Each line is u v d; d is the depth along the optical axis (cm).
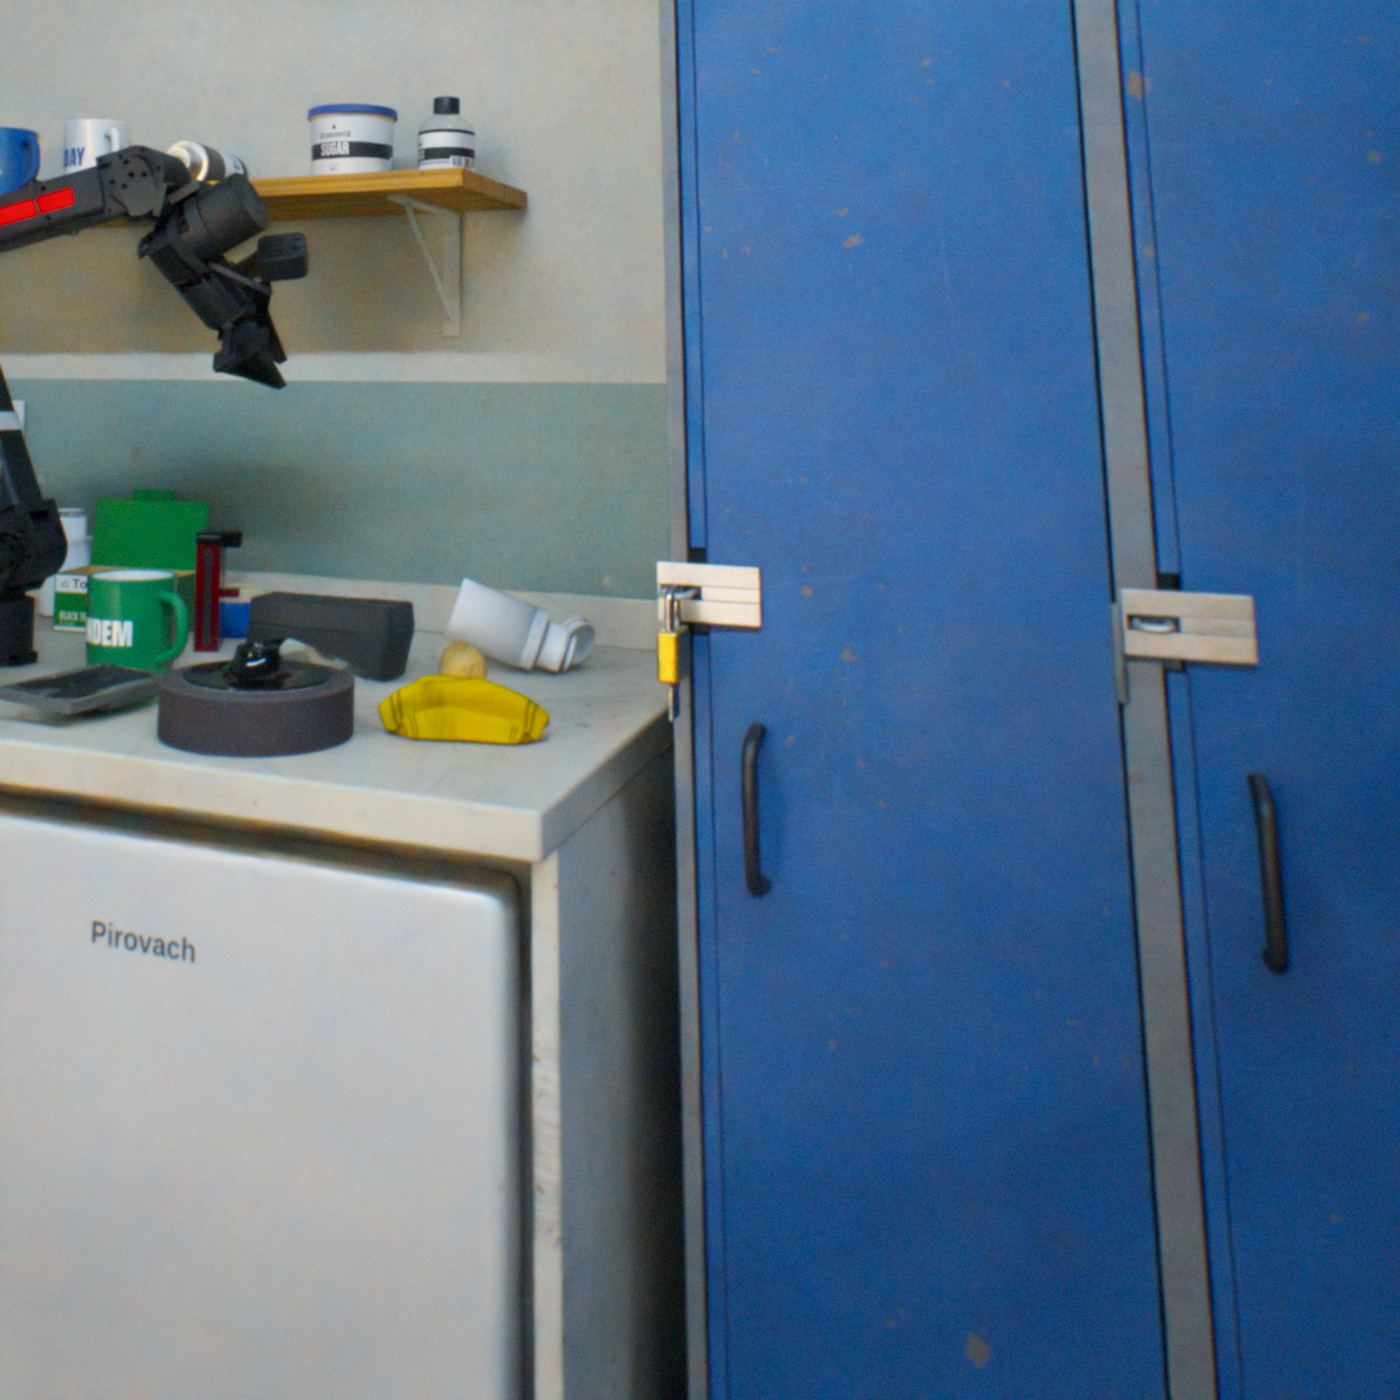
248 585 156.4
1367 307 89.1
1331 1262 83.0
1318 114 91.8
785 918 97.6
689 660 101.2
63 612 154.9
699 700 102.0
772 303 104.0
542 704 121.3
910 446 98.8
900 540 98.2
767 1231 95.3
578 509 153.2
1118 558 92.6
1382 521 87.2
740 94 107.2
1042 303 96.7
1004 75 99.8
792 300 103.5
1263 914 86.8
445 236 163.5
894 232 101.3
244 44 179.3
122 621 126.1
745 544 102.3
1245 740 88.4
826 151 104.0
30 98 192.0
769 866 98.5
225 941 100.1
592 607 149.4
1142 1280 86.6
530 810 91.0
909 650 96.9
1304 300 90.6
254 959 99.1
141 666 125.9
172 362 176.8
